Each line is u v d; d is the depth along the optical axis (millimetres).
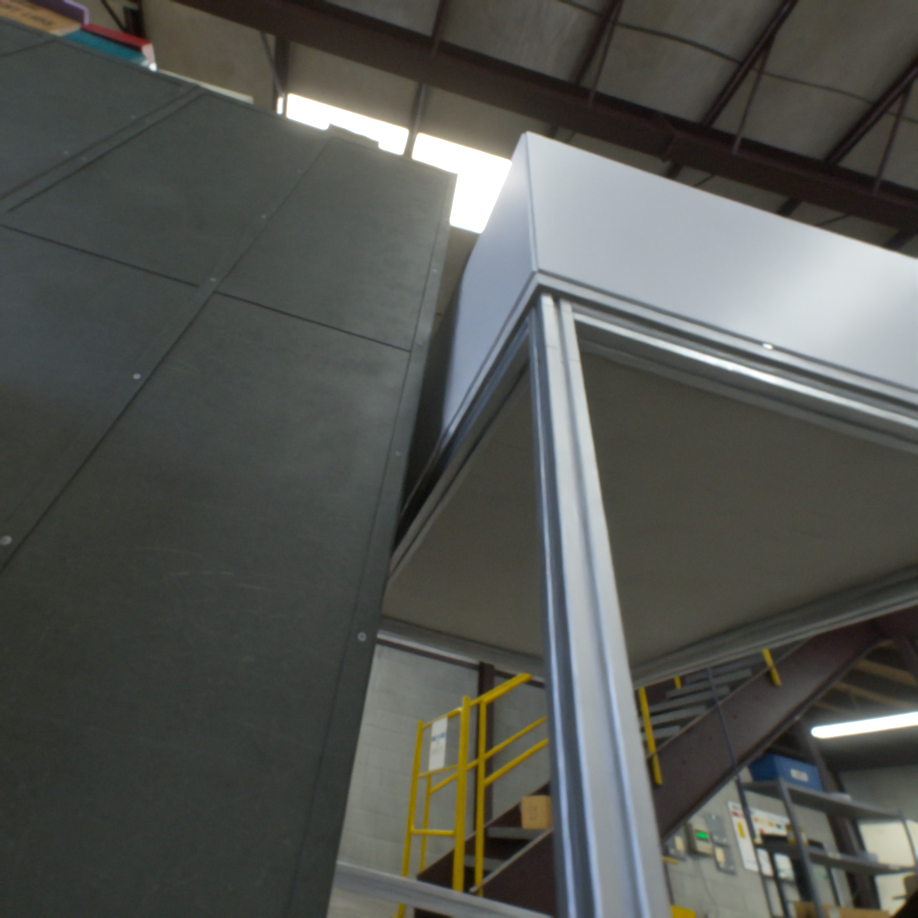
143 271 930
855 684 5266
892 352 720
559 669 336
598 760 281
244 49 4875
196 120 1417
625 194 904
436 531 1109
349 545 665
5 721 465
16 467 625
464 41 4669
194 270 965
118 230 994
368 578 638
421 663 6735
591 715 297
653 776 3113
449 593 1342
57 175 1062
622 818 273
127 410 720
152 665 521
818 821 6678
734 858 6157
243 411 771
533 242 687
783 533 892
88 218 996
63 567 562
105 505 620
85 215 1000
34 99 1261
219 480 682
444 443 891
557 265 645
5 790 437
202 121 1422
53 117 1226
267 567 619
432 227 1334
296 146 1466
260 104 5236
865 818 3702
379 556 662
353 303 1023
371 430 809
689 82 4766
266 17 3912
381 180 1453
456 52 4597
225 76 5058
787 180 4456
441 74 4086
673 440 772
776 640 1118
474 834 3486
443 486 905
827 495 800
